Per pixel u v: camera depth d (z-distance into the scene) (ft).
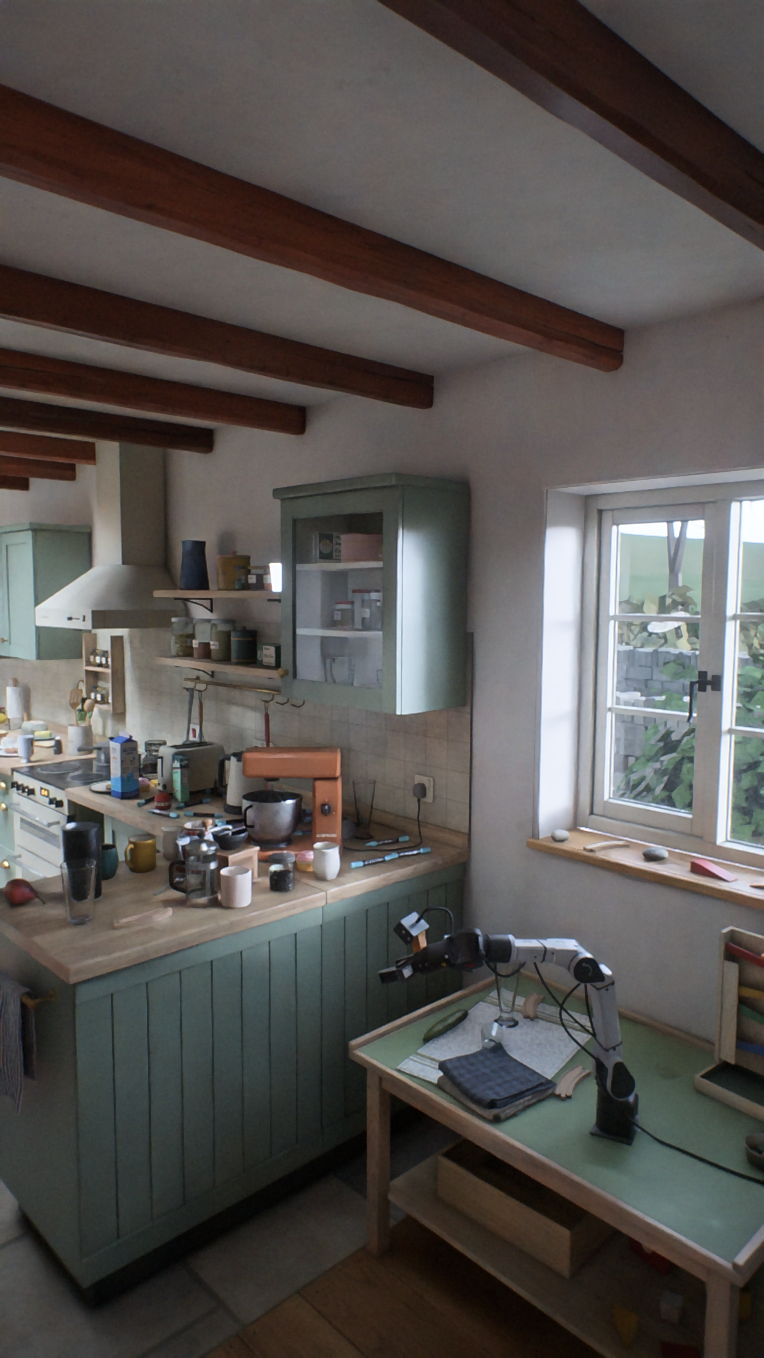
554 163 4.719
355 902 8.360
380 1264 7.459
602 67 3.577
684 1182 5.784
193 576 12.132
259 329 7.742
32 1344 6.640
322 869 8.291
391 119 4.298
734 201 4.480
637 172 4.812
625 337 7.710
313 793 8.959
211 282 6.589
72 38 3.687
